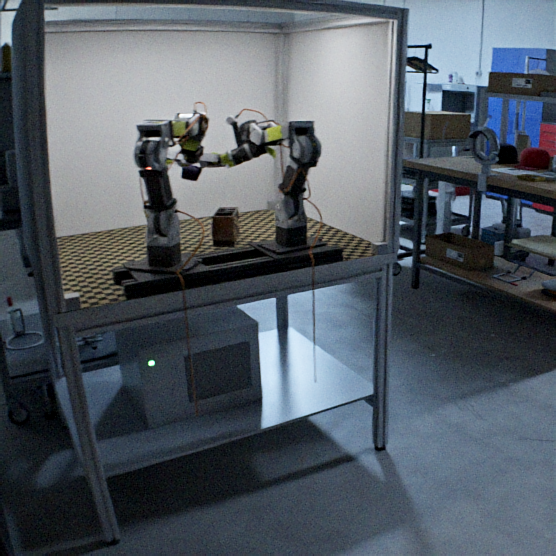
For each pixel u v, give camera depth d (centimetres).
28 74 118.1
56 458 199.6
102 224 214.8
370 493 202.1
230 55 229.7
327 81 221.9
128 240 203.9
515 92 364.4
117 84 204.0
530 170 366.5
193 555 164.7
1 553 115.1
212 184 240.8
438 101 821.1
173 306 159.4
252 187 253.0
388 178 195.5
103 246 195.4
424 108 407.1
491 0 718.1
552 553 176.6
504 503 200.2
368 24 197.1
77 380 145.7
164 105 218.3
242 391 207.2
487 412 259.0
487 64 743.7
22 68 128.5
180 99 221.8
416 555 174.2
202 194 239.1
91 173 206.9
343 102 215.7
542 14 666.8
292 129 171.5
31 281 377.7
